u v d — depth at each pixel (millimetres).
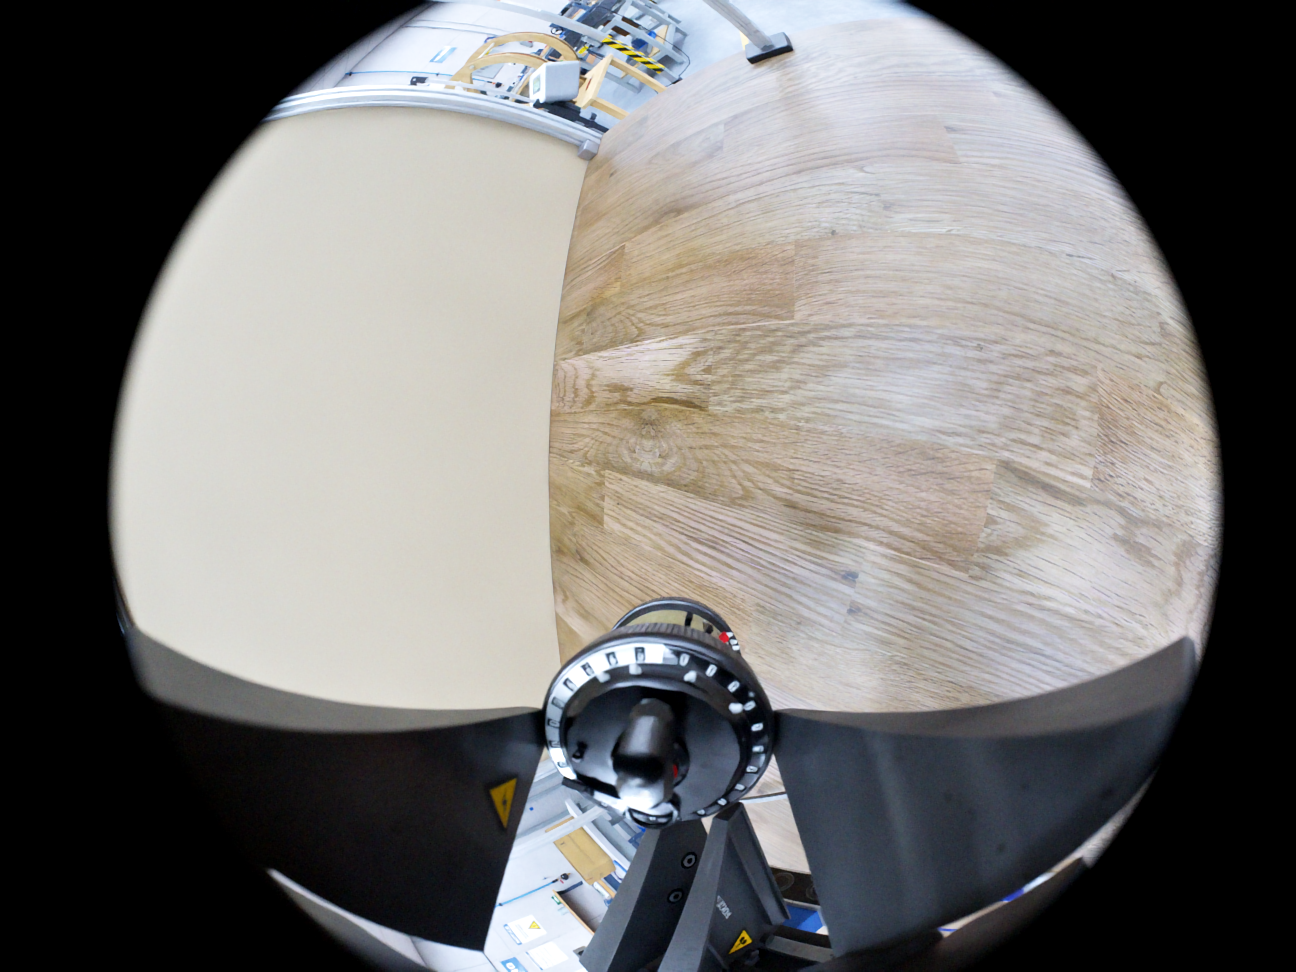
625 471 342
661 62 820
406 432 316
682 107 186
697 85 157
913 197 97
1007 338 90
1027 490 98
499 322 362
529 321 392
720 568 267
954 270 101
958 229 86
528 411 435
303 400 198
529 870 1854
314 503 236
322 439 231
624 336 317
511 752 53
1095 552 60
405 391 301
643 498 327
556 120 236
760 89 119
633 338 307
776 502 222
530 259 356
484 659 462
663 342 278
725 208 200
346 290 193
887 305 140
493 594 458
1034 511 95
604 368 348
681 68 764
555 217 350
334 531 262
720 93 147
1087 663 53
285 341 152
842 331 166
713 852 55
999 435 108
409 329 278
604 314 338
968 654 126
